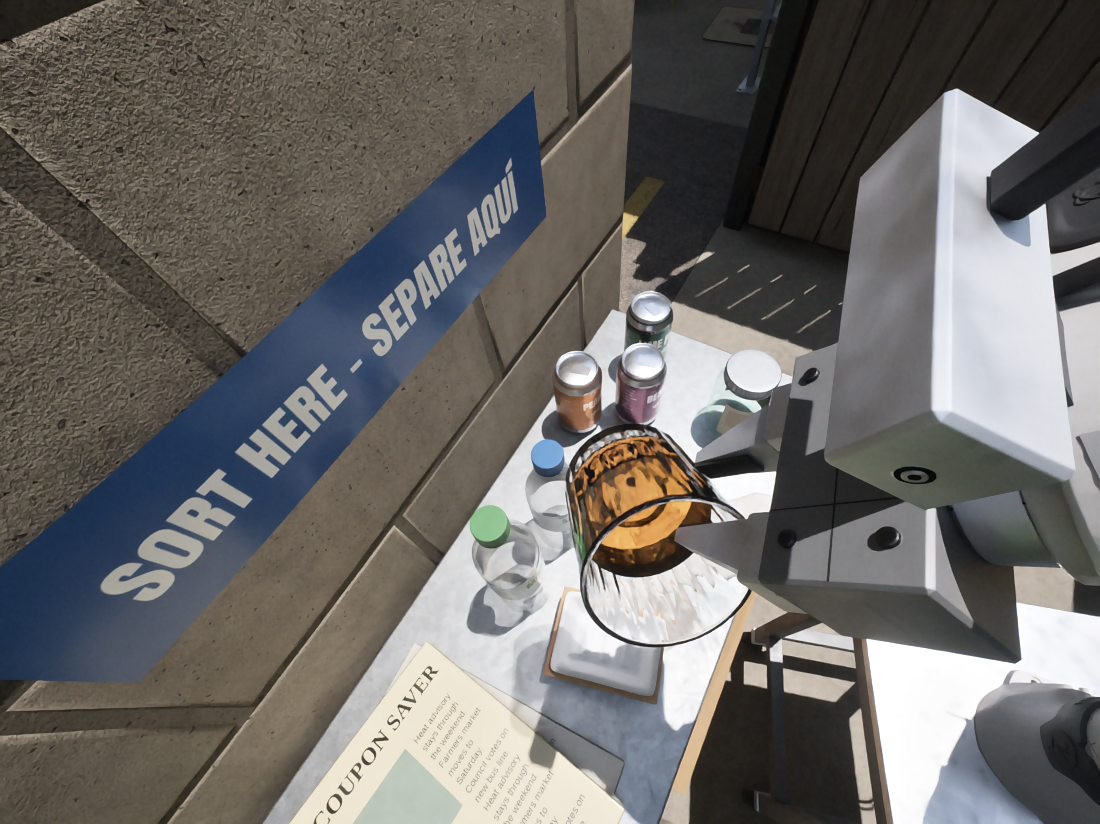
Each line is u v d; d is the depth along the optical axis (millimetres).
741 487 654
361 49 269
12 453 211
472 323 477
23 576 229
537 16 383
